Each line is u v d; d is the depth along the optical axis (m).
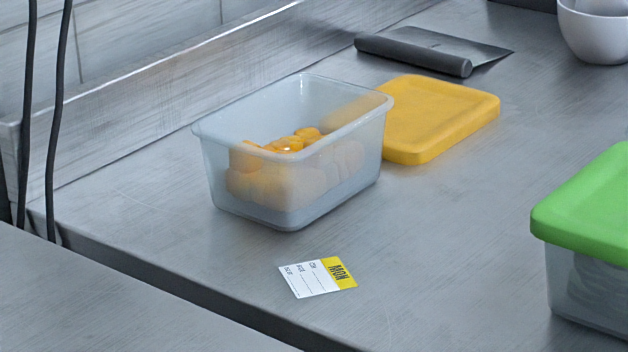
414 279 0.958
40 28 1.112
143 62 1.171
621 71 1.330
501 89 1.294
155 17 1.226
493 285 0.947
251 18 1.276
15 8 1.083
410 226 1.034
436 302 0.927
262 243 1.015
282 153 1.087
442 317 0.909
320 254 0.996
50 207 1.052
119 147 1.161
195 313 0.812
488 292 0.938
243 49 1.269
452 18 1.497
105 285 0.847
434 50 1.342
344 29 1.403
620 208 0.885
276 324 0.925
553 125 1.209
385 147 1.143
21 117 1.061
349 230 1.030
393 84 1.275
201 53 1.219
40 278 0.858
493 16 1.500
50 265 0.874
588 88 1.290
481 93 1.247
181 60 1.198
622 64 1.348
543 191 1.084
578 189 0.904
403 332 0.892
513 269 0.967
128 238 1.028
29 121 1.055
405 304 0.926
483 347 0.873
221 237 1.026
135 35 1.210
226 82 1.261
